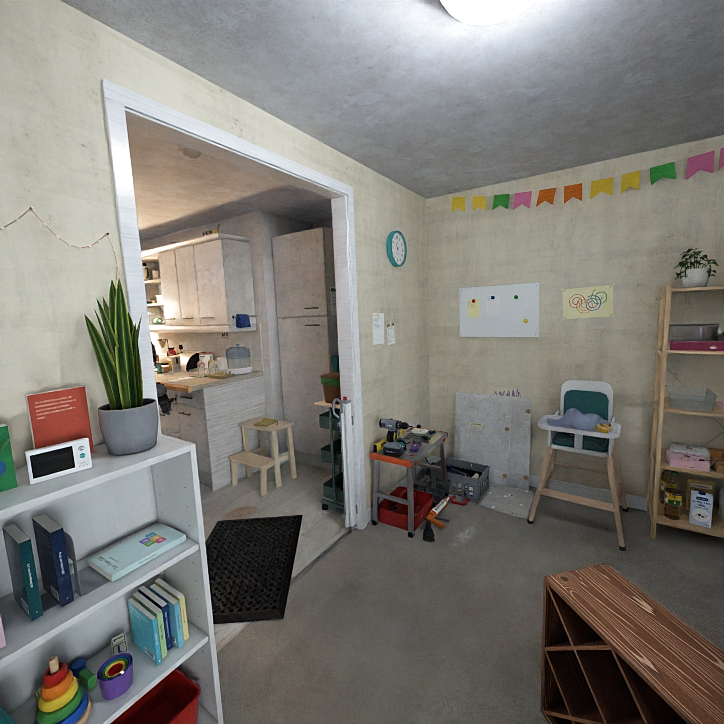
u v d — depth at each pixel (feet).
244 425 10.416
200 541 3.806
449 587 6.272
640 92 5.356
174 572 4.190
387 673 4.835
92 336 3.353
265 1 3.533
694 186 7.192
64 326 3.549
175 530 3.956
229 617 5.782
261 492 9.687
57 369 3.516
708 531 6.853
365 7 3.651
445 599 6.019
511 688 4.582
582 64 4.669
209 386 9.828
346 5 3.618
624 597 3.757
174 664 3.642
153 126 4.273
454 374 10.379
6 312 3.205
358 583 6.450
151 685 3.461
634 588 3.868
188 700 4.123
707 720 2.638
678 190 7.326
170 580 4.270
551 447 7.849
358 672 4.865
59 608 3.024
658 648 3.195
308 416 11.015
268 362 11.171
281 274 10.880
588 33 4.132
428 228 10.252
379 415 8.526
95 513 3.737
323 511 8.823
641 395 8.080
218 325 10.751
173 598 3.831
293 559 7.105
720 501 7.269
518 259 9.091
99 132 3.728
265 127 5.472
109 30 3.767
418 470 10.356
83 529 3.656
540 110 5.743
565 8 3.766
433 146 6.871
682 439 7.789
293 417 11.372
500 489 9.358
